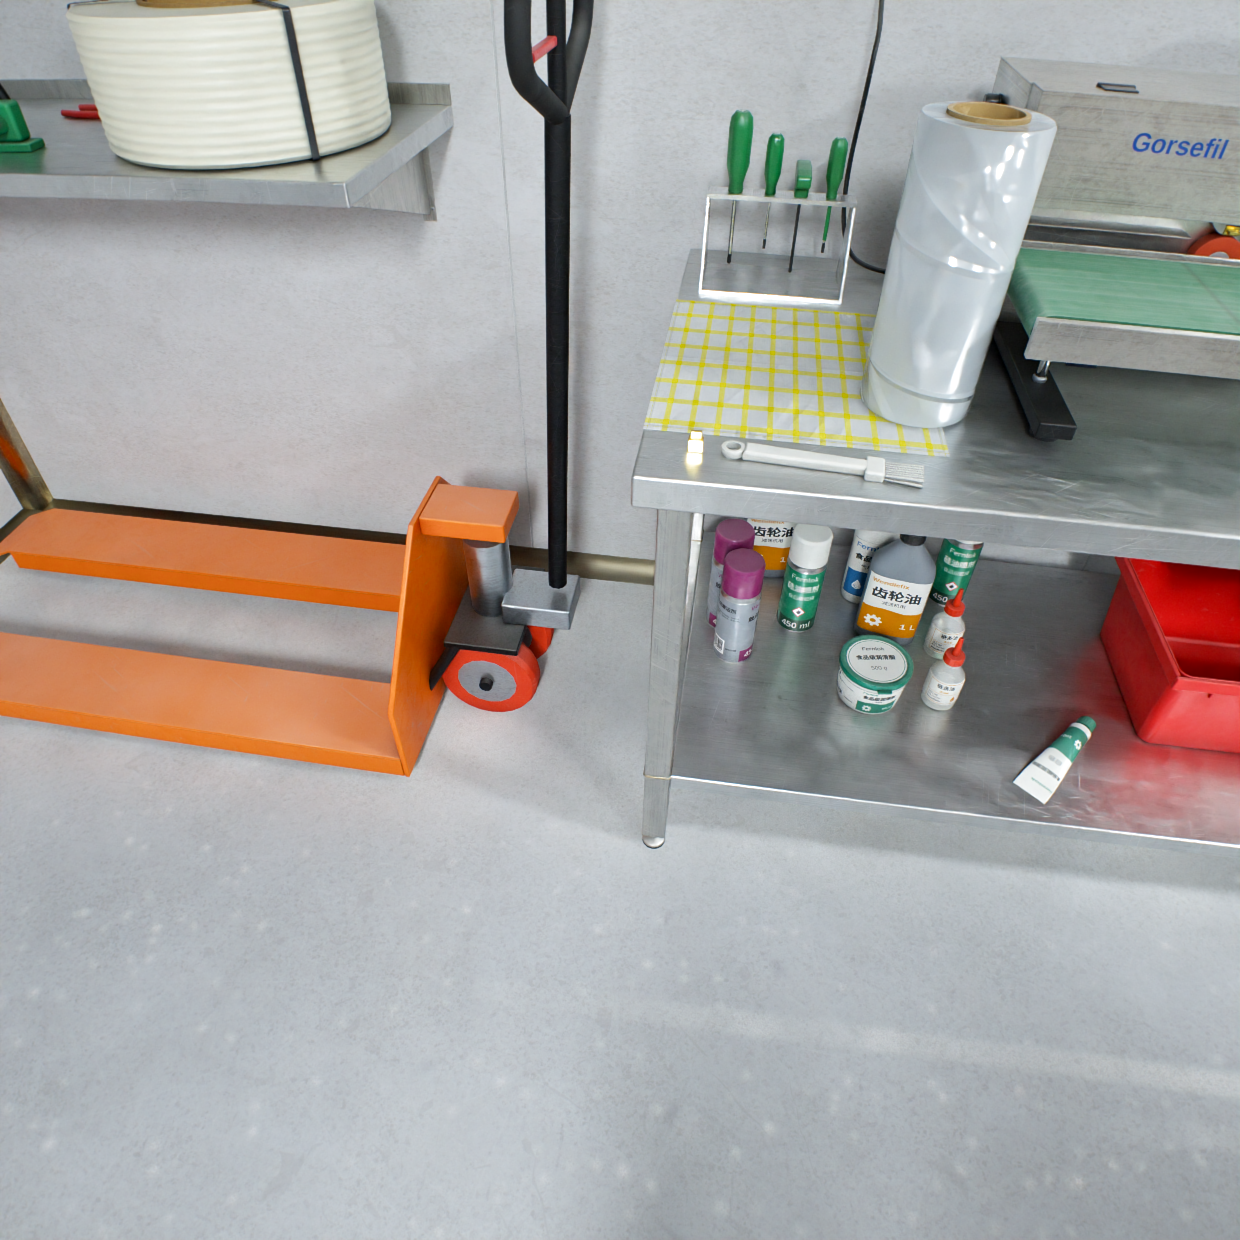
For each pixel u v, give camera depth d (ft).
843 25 3.697
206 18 2.946
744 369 3.306
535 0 3.813
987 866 4.382
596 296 4.758
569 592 4.730
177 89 3.079
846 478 2.752
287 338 5.246
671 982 3.926
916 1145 3.416
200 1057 3.640
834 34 3.726
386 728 4.684
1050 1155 3.381
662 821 4.258
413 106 4.154
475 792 4.706
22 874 4.278
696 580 5.081
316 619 5.730
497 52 3.985
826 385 3.217
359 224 4.675
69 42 4.214
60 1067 3.589
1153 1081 3.588
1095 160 2.873
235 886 4.258
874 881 4.318
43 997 3.813
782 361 3.362
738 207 4.310
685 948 4.049
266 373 5.448
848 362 3.364
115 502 6.470
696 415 3.037
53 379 5.741
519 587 4.758
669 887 4.288
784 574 4.588
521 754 4.905
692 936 4.094
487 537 4.327
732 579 4.169
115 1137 3.393
